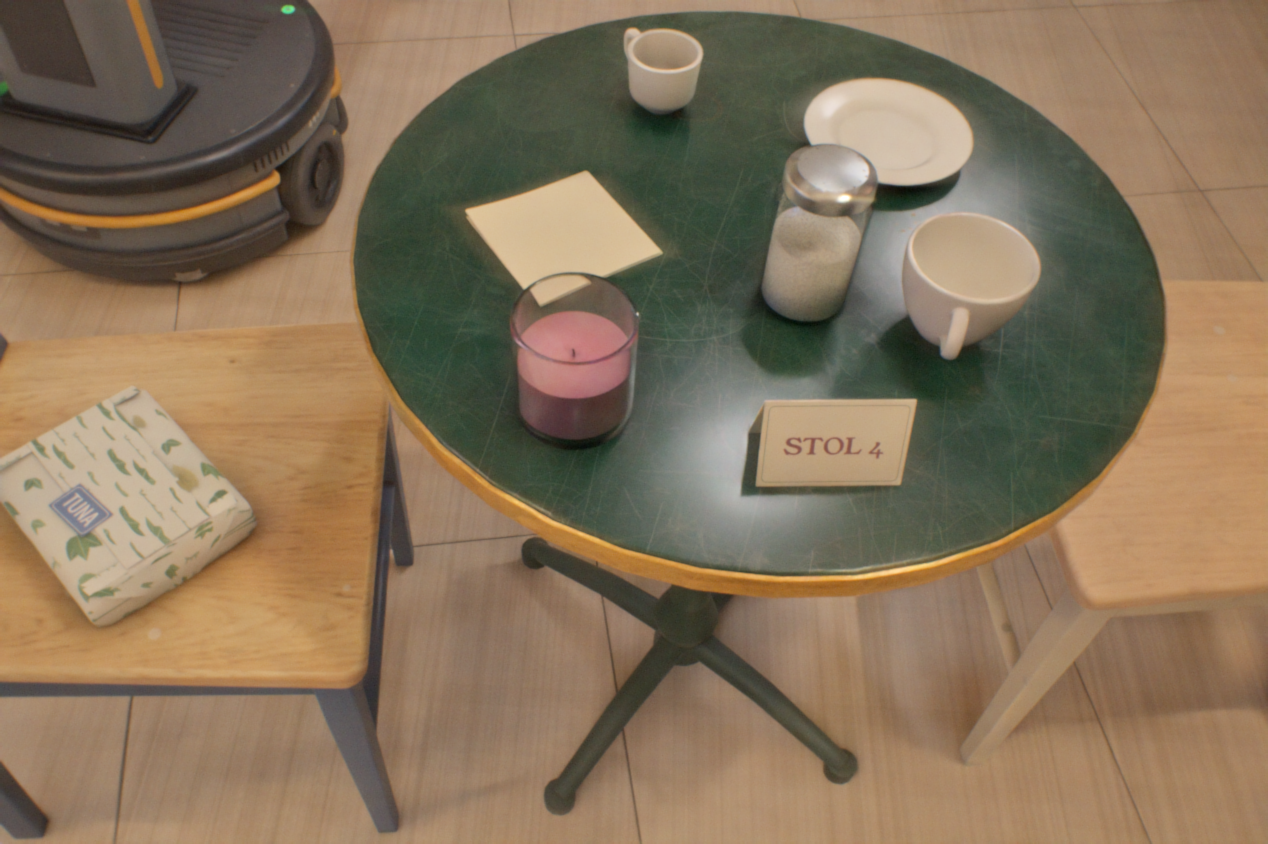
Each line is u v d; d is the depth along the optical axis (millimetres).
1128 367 819
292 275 1886
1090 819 1377
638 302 841
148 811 1344
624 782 1385
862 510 735
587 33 1046
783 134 967
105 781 1363
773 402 709
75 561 967
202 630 990
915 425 779
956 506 740
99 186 1641
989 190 932
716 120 975
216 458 1101
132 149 1666
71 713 1413
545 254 865
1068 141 975
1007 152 963
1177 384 1203
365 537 1053
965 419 784
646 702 1449
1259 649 1526
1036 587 1572
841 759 1375
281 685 978
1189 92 2286
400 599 1526
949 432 777
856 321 837
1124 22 2430
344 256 1917
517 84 996
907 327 835
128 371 1163
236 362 1176
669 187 920
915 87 990
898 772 1405
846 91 985
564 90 993
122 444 1037
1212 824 1379
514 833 1343
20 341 1183
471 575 1552
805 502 737
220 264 1829
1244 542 1084
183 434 1061
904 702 1461
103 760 1379
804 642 1508
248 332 1201
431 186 911
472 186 913
